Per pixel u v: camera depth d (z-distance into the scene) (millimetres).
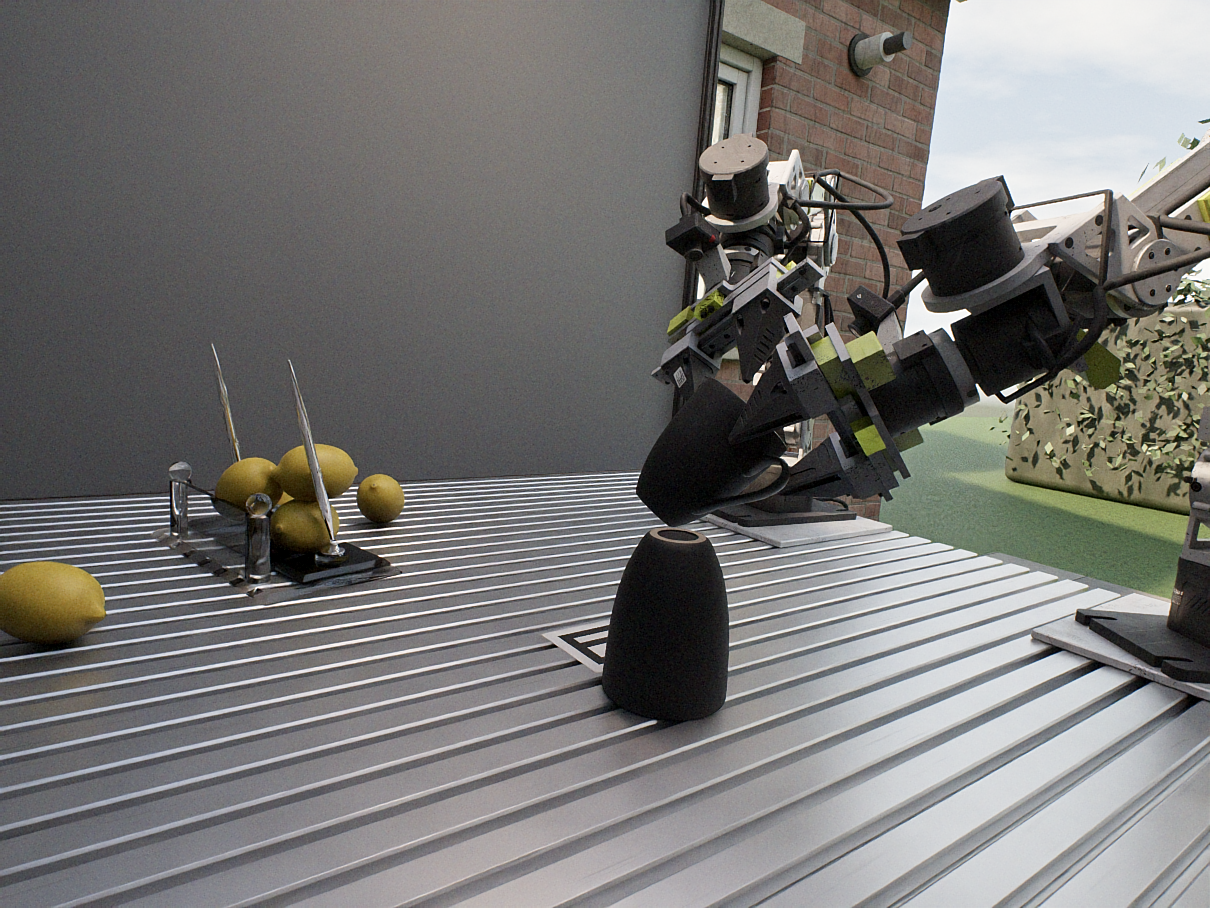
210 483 934
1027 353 455
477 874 306
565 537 850
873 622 641
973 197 438
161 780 350
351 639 524
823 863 342
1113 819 383
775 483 511
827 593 712
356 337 1010
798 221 742
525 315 1158
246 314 926
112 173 823
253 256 919
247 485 632
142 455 885
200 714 411
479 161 1071
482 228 1091
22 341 801
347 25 937
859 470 537
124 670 454
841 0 2623
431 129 1022
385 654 504
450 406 1109
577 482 1178
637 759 400
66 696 425
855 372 469
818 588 730
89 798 334
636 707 448
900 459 530
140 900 278
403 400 1064
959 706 493
